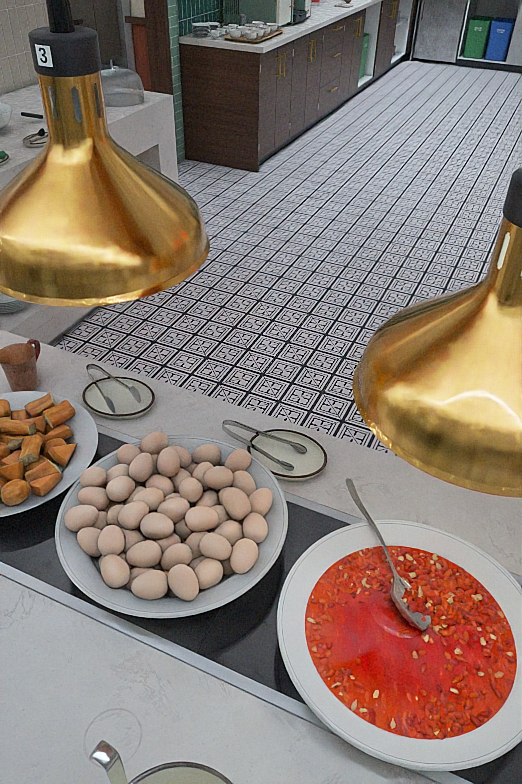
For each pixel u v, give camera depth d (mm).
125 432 1376
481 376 610
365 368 702
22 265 723
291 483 1270
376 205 4622
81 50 678
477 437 599
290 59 5038
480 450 599
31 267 721
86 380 1514
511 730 840
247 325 3355
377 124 6146
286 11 5020
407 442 640
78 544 1066
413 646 944
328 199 4690
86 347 3170
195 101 4957
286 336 3282
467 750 821
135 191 756
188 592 966
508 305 615
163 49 4632
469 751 820
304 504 1227
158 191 781
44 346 1618
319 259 3950
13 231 731
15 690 939
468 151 5586
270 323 3374
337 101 6321
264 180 4956
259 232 4232
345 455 1335
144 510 1066
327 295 3612
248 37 4578
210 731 899
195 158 5246
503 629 966
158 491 1106
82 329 3294
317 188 4851
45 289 729
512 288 607
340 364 3102
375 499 1242
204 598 987
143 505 1071
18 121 3059
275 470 1287
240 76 4692
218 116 4947
